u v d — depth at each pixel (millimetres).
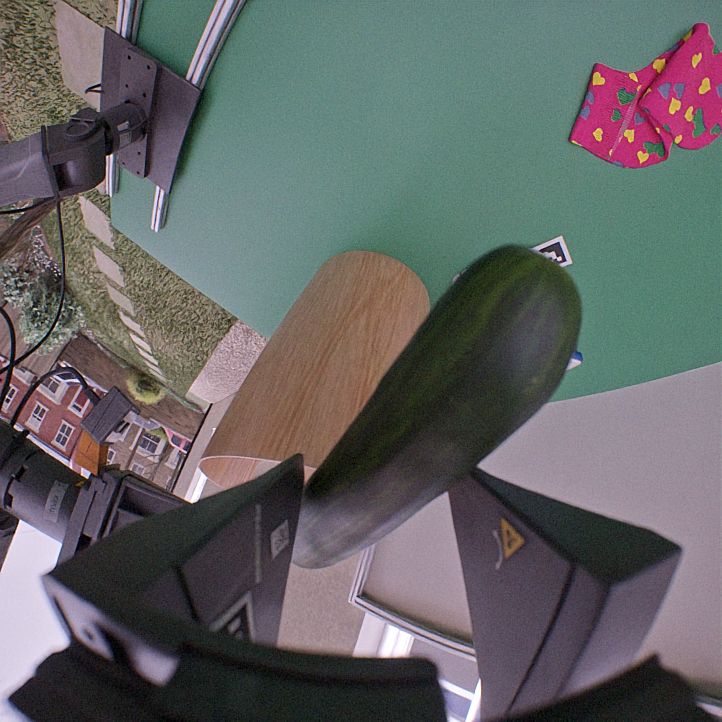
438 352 55
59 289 2682
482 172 244
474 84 166
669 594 179
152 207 375
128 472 152
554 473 492
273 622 52
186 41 139
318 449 211
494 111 184
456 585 487
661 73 75
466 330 50
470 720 307
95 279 2290
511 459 591
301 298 352
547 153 199
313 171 292
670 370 360
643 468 344
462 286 52
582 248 271
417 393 59
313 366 256
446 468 61
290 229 379
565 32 92
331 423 226
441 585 510
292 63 175
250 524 52
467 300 50
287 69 182
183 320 2559
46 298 2405
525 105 167
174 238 439
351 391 249
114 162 272
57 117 629
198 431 5213
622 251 246
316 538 88
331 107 218
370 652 606
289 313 342
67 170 141
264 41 152
